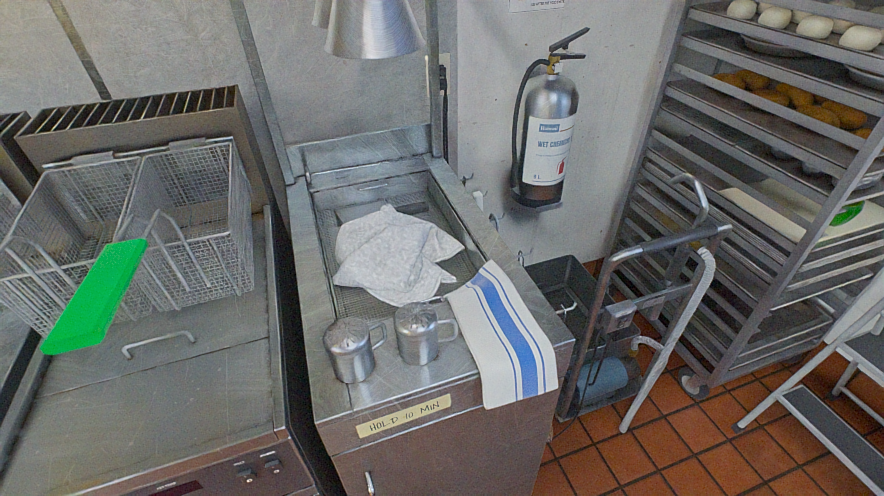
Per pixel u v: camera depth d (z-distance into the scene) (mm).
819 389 1676
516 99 1247
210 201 1008
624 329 1638
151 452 607
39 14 883
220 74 1057
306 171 1128
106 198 906
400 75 1207
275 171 1254
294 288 1140
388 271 920
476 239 969
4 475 588
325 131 1232
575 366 1295
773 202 1179
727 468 1456
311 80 1136
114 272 462
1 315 815
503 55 1274
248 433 615
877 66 903
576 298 1883
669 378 1723
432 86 1124
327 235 1093
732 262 1346
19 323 799
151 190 856
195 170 933
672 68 1391
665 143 1490
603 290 1076
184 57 1011
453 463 893
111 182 883
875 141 916
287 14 1028
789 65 1170
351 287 948
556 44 1186
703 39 1374
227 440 607
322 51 1103
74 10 897
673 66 1385
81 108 933
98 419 650
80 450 613
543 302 819
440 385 693
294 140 1218
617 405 1637
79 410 663
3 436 617
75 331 383
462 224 1031
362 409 659
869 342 1271
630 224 1762
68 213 920
